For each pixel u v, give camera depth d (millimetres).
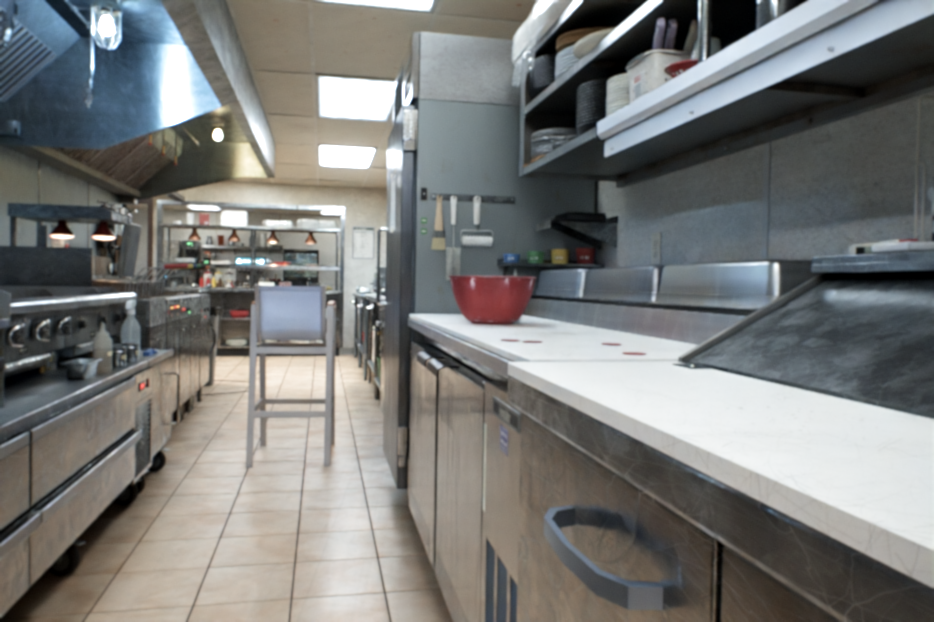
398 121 3114
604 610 802
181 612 2199
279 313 3948
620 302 2034
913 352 854
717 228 2155
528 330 1960
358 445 4490
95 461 2470
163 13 3409
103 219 3905
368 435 4786
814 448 563
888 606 378
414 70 2906
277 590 2368
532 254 2938
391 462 3219
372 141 6781
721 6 1685
